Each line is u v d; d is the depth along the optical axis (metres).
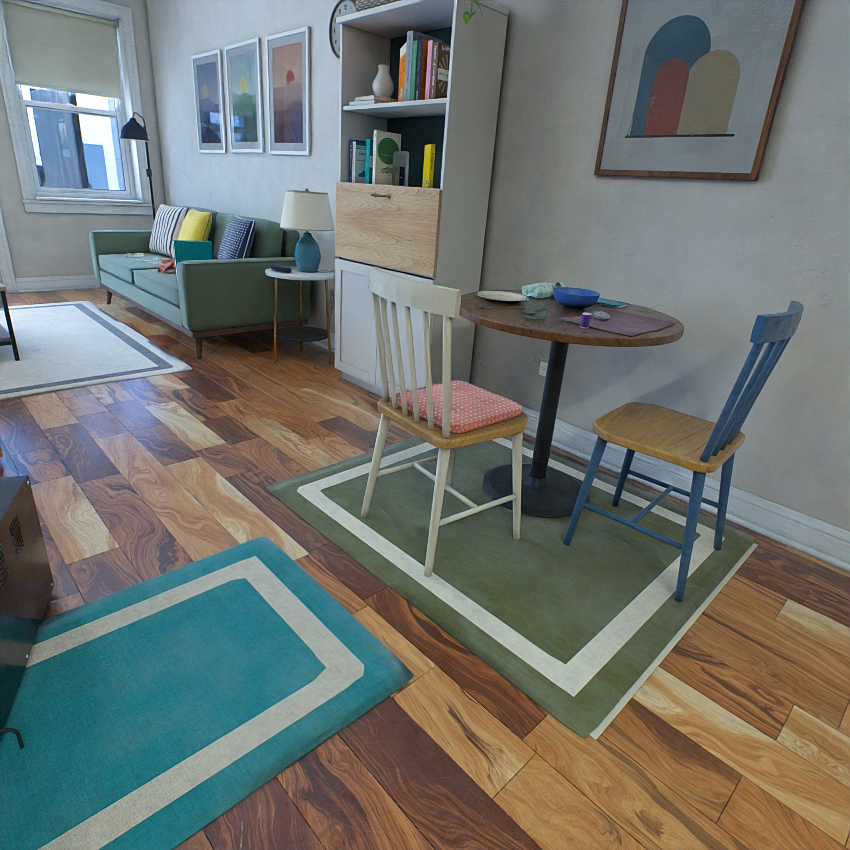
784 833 1.065
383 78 2.715
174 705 1.228
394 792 1.088
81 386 2.959
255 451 2.407
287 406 2.912
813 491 1.941
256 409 2.844
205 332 3.486
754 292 1.940
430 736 1.207
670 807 1.098
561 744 1.211
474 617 1.554
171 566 1.666
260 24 3.734
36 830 0.975
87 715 1.189
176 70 4.784
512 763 1.162
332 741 1.179
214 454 2.354
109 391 2.929
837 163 1.696
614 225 2.255
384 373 1.771
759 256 1.904
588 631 1.534
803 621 1.637
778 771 1.185
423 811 1.059
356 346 3.149
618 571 1.796
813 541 1.963
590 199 2.306
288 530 1.882
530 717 1.269
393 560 1.766
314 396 3.076
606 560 1.847
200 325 3.422
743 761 1.202
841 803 1.127
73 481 2.072
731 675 1.426
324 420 2.775
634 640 1.515
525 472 2.333
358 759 1.146
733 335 2.020
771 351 1.430
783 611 1.672
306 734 1.187
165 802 1.036
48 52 4.683
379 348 1.735
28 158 4.849
